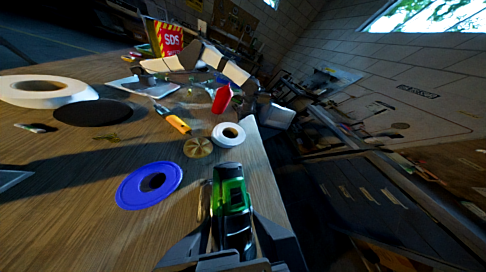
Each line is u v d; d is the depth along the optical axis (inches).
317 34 89.10
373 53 54.07
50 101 10.26
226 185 5.14
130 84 16.77
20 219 6.18
